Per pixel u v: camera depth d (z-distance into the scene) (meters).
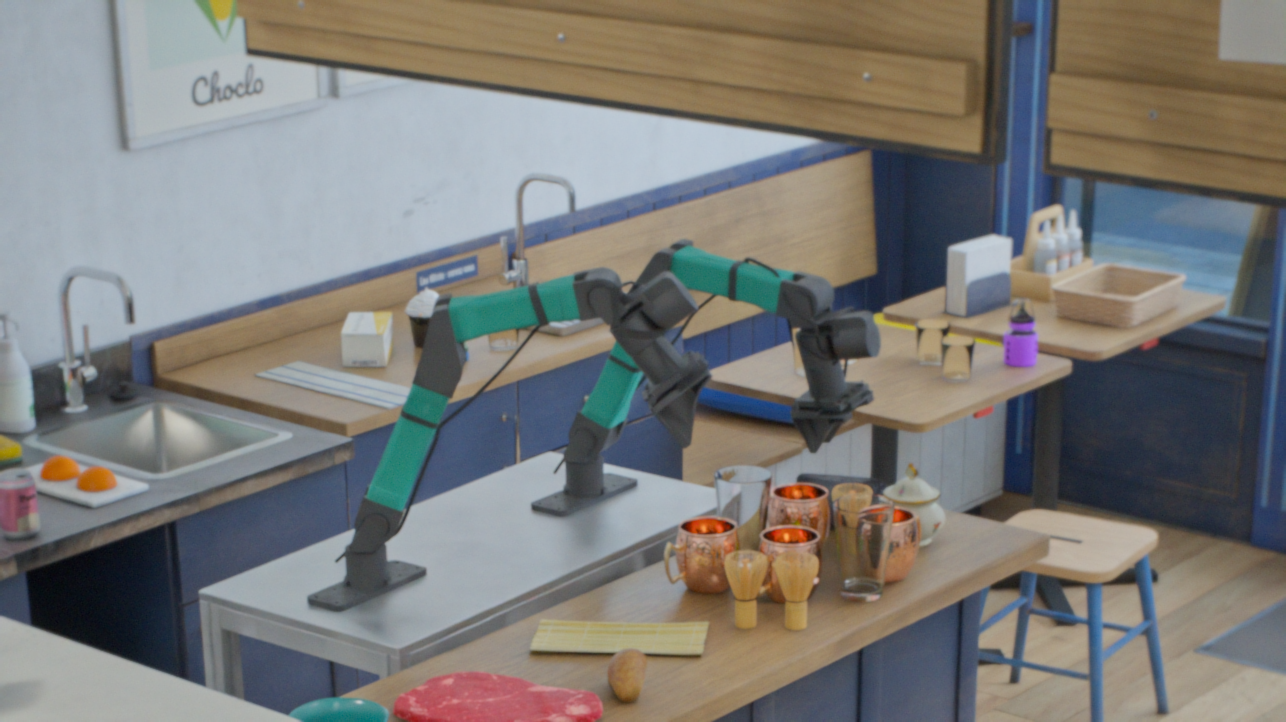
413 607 4.172
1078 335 6.570
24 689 2.967
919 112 2.130
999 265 6.763
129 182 5.659
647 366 4.061
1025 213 7.471
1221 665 6.621
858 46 2.143
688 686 3.913
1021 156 7.422
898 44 2.122
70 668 3.018
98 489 5.100
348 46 2.499
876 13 2.126
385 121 6.148
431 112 6.247
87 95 5.523
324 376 5.780
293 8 2.505
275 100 5.875
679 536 4.223
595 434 4.526
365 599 4.196
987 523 4.503
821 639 4.063
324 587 4.257
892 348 6.504
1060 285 6.721
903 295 7.801
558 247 6.644
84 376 5.586
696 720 3.864
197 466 5.260
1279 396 7.157
